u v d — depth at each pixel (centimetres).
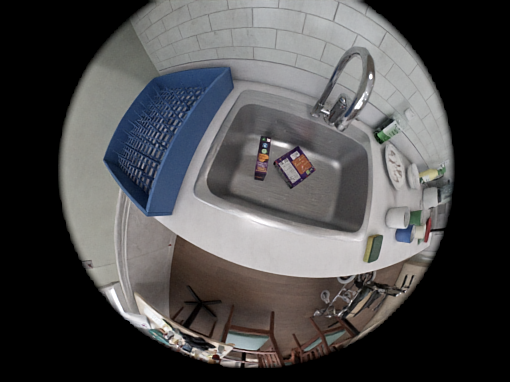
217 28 19.0
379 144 32.6
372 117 30.4
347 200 37.1
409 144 24.1
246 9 12.0
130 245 41.3
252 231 26.0
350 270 20.6
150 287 47.7
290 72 31.5
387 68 10.9
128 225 43.0
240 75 38.5
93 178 18.6
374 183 28.3
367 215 25.3
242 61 31.7
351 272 20.3
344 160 44.5
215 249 24.6
